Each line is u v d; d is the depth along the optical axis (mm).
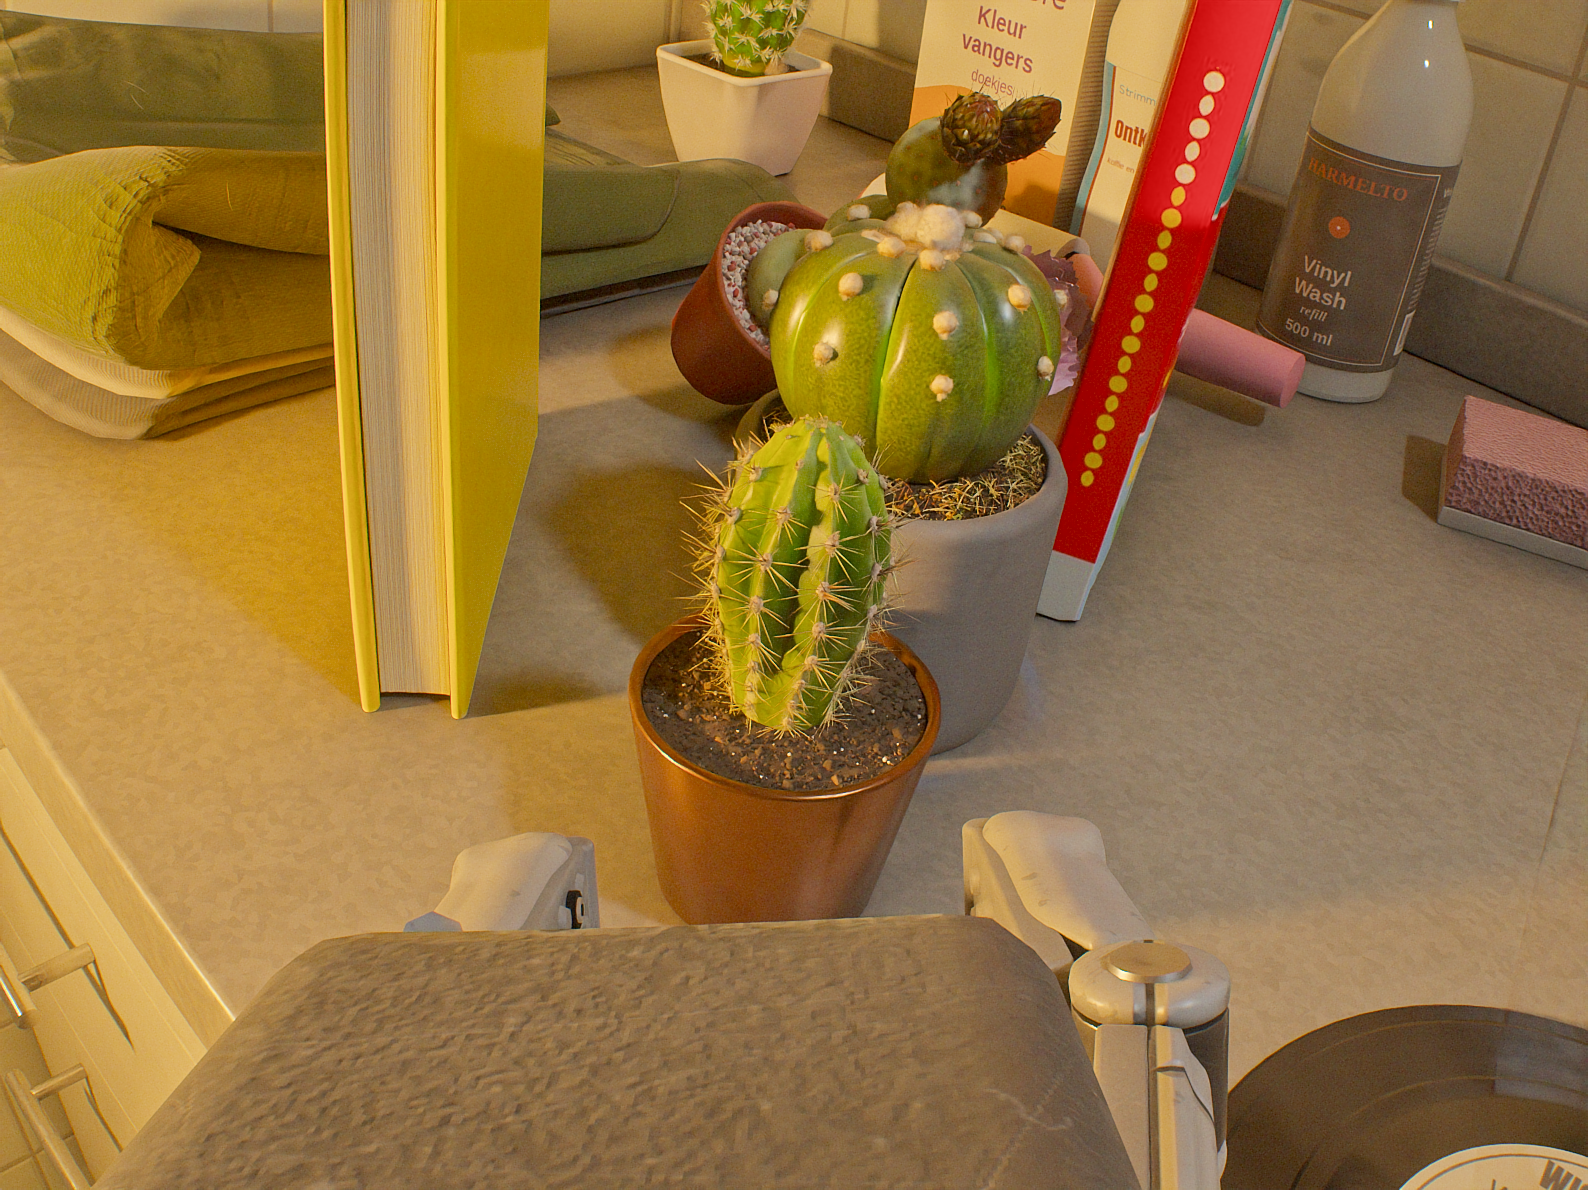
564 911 122
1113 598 461
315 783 342
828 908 306
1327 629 461
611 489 481
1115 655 434
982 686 372
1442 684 441
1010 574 353
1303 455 571
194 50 633
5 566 397
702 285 507
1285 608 469
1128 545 492
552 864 129
